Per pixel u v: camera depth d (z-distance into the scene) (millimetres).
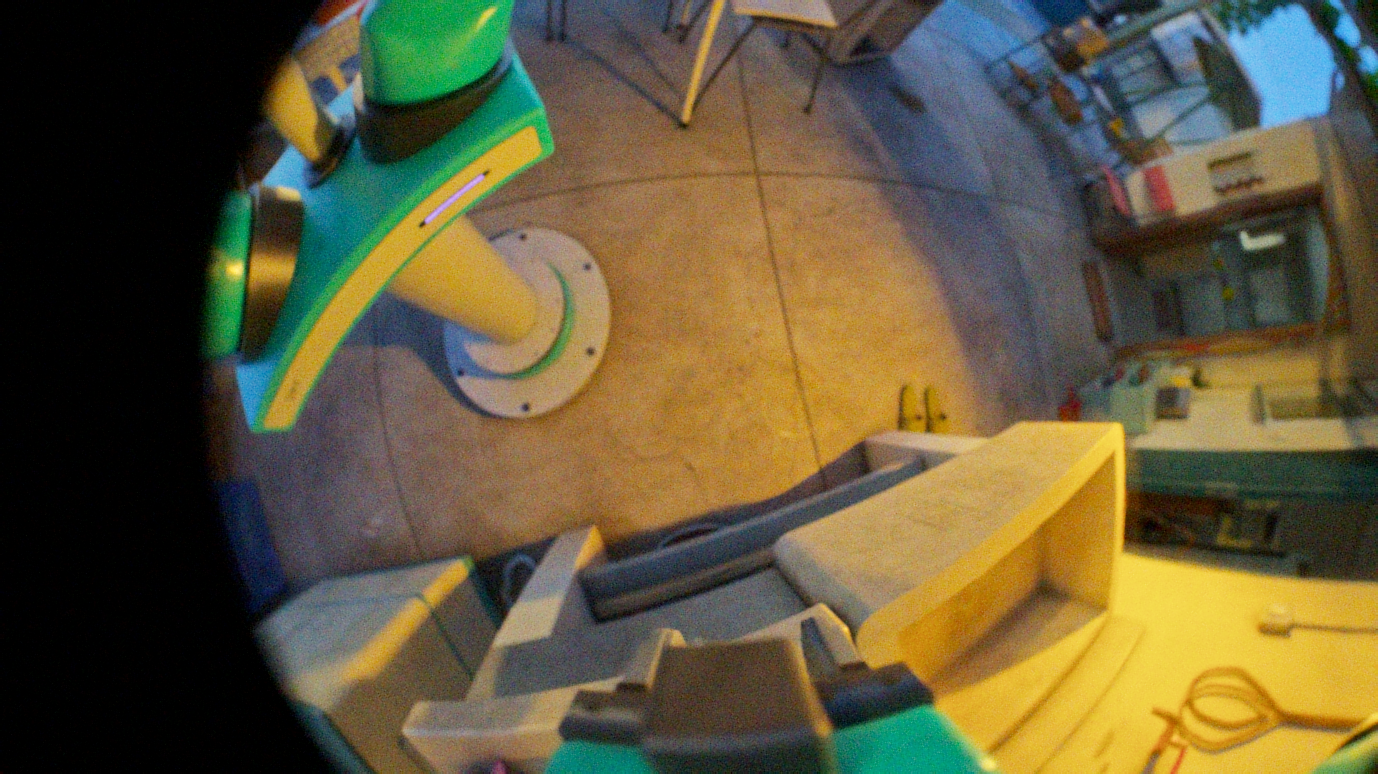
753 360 1107
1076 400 2074
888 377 1360
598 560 725
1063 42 1508
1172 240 2259
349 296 103
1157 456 1480
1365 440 476
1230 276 3849
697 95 1020
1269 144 1019
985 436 1621
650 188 950
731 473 1048
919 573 356
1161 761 233
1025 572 770
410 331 533
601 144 856
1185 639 470
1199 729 243
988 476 573
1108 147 3514
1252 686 238
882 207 1403
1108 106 1888
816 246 1241
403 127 87
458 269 311
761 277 1133
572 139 801
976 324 1634
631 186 918
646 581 617
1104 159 3255
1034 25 3137
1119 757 293
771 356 1138
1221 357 1828
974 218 1704
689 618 393
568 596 458
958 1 2106
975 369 1609
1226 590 517
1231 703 243
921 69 1650
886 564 390
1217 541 1964
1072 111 1990
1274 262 3053
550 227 789
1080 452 549
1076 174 2596
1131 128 3858
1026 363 1829
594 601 551
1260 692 211
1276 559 1964
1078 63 1627
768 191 1157
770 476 1110
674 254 993
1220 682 306
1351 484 504
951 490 558
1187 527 2250
